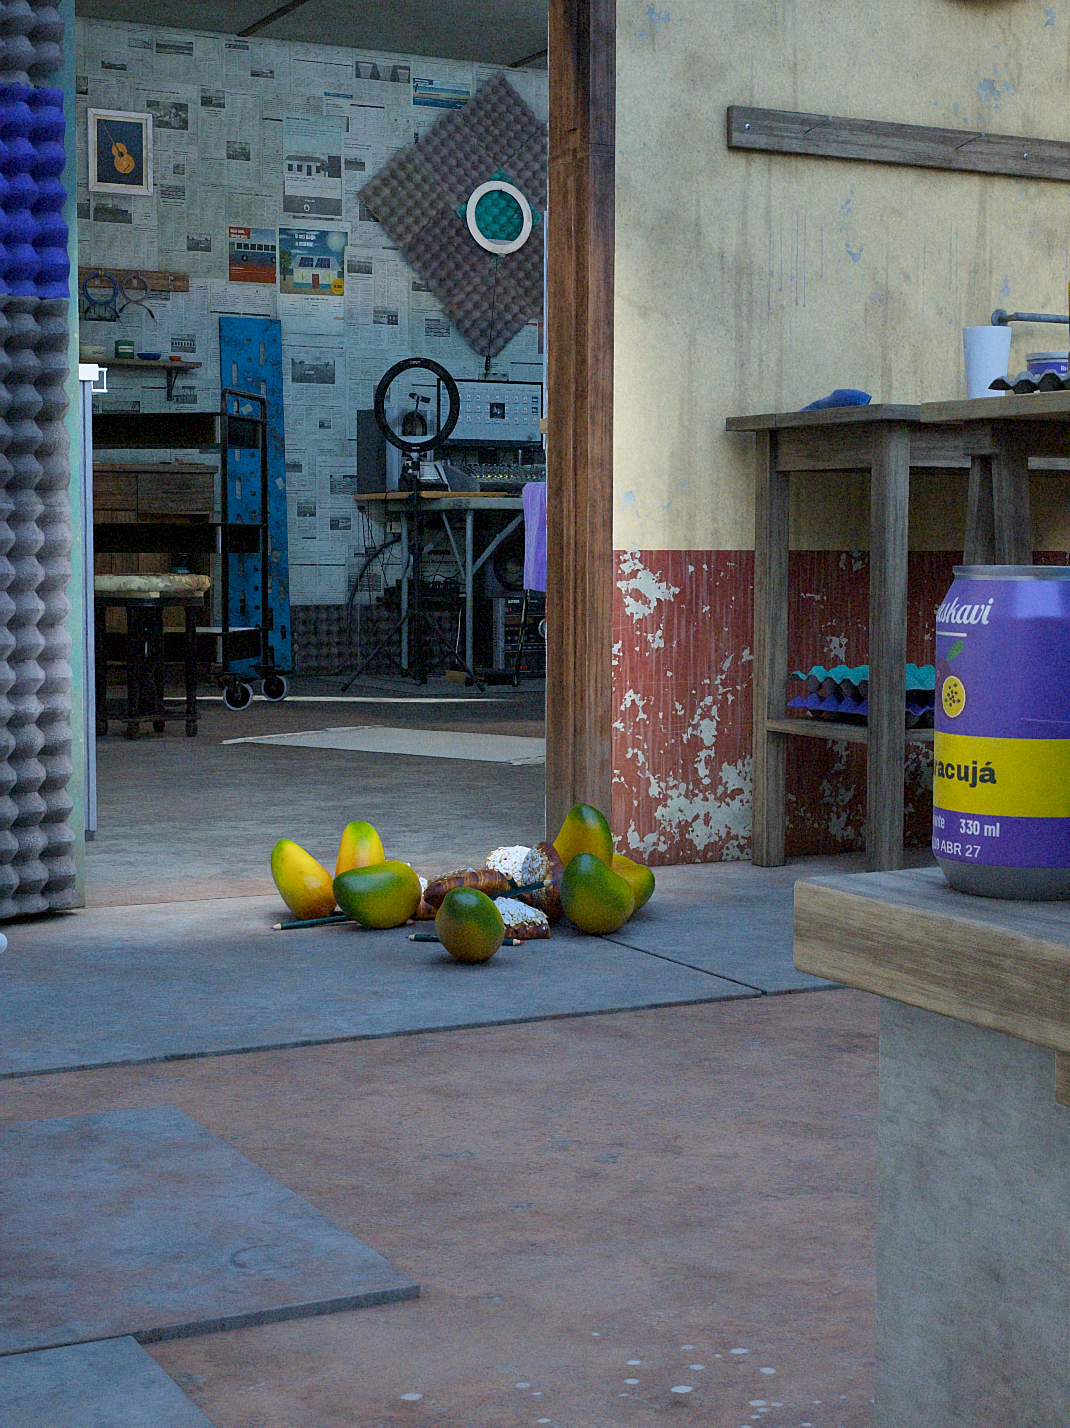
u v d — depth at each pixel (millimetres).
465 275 9470
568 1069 2408
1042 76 4144
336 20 8698
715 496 3877
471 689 8431
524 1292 1692
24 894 3243
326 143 9149
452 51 9240
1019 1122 754
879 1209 827
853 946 785
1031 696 756
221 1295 1647
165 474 8651
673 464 3834
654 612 3837
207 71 8896
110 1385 1481
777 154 3888
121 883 3652
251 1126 2169
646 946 3100
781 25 3874
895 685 3539
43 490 3232
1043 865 760
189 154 8887
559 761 3882
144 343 8854
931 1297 800
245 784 5145
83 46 8663
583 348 3758
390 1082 2347
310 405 9194
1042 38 4138
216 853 4007
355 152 9210
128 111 8762
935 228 4055
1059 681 755
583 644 3790
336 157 9174
